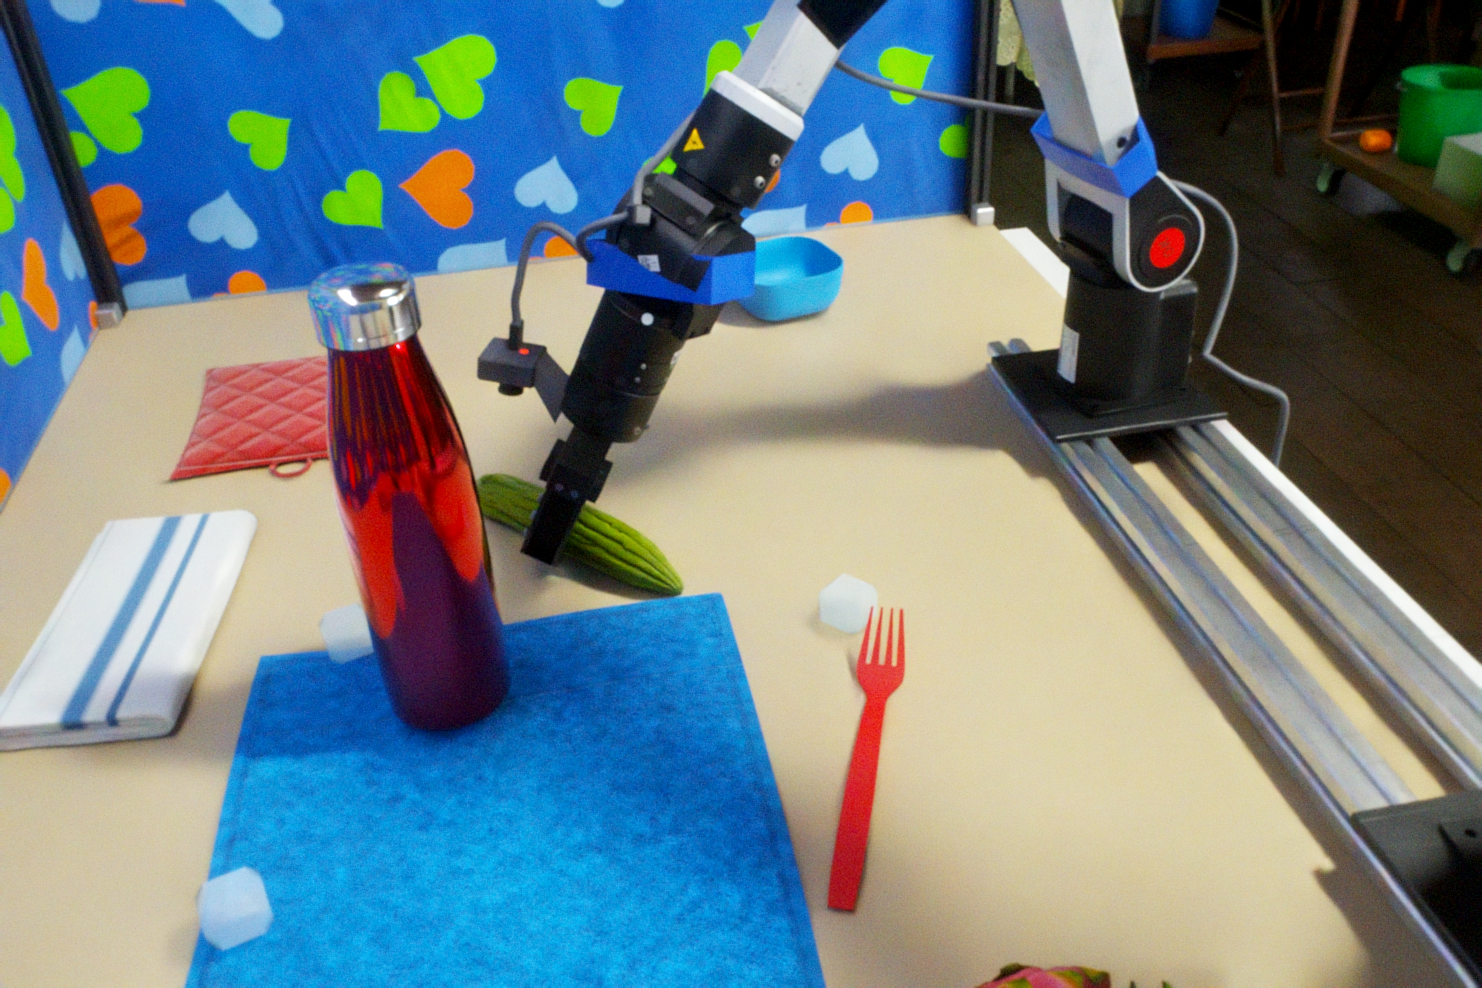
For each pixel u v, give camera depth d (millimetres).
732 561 851
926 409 1009
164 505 943
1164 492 896
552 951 595
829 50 716
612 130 1237
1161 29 4119
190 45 1129
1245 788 664
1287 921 594
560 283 1249
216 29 1126
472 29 1165
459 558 660
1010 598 805
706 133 721
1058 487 907
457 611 673
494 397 1059
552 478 762
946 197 1339
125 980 597
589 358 782
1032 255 1259
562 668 763
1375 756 637
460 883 631
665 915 609
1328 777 634
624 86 1217
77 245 1183
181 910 630
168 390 1097
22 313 1036
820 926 604
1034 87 4233
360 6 1138
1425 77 3140
